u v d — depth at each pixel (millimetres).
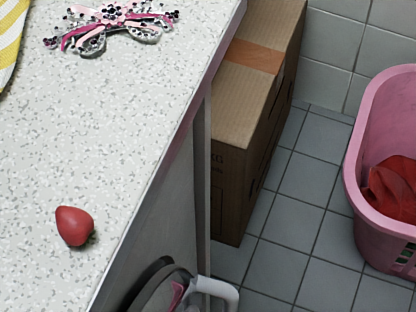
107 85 569
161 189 747
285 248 1449
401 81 1364
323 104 1635
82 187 517
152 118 556
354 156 1240
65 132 542
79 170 525
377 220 1175
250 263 1426
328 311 1382
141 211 523
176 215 856
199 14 617
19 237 491
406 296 1411
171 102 565
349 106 1610
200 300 912
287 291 1398
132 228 513
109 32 599
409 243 1402
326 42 1474
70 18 604
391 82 1353
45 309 465
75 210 483
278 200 1509
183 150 790
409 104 1411
